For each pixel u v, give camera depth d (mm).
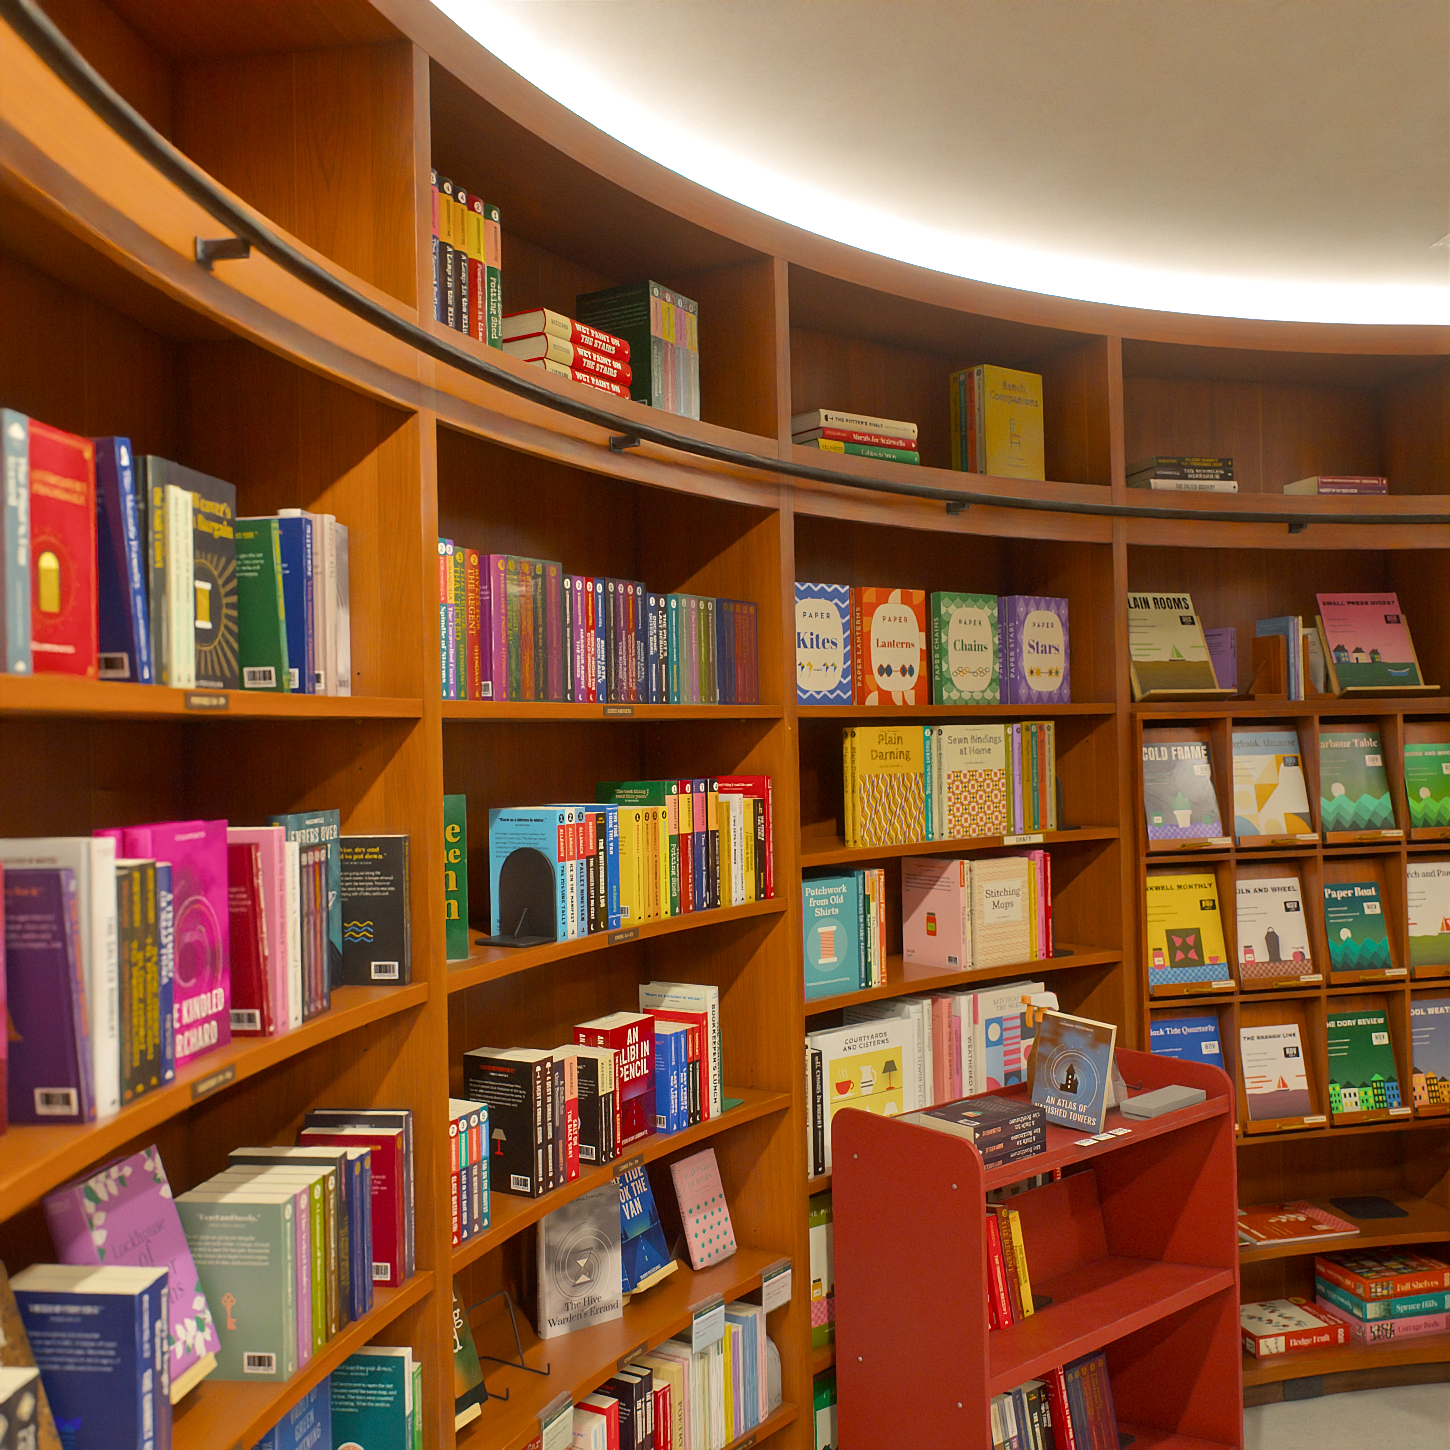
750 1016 2854
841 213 3107
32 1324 1314
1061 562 3573
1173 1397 3080
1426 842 3678
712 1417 2614
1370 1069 3605
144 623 1341
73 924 1209
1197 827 3485
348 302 1625
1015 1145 2587
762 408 2840
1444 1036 3676
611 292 2629
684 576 2933
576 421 2320
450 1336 1936
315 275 1540
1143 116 2647
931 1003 3192
